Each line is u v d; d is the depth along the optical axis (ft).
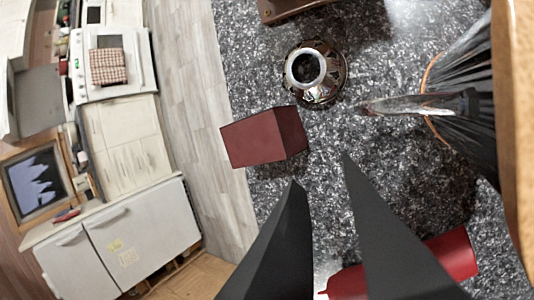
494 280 0.403
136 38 4.693
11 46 1.690
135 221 5.111
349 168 0.212
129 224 4.948
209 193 6.359
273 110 0.562
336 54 0.542
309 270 0.253
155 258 5.583
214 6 0.691
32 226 3.636
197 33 4.329
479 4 0.203
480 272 0.446
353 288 0.633
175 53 5.032
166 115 6.298
